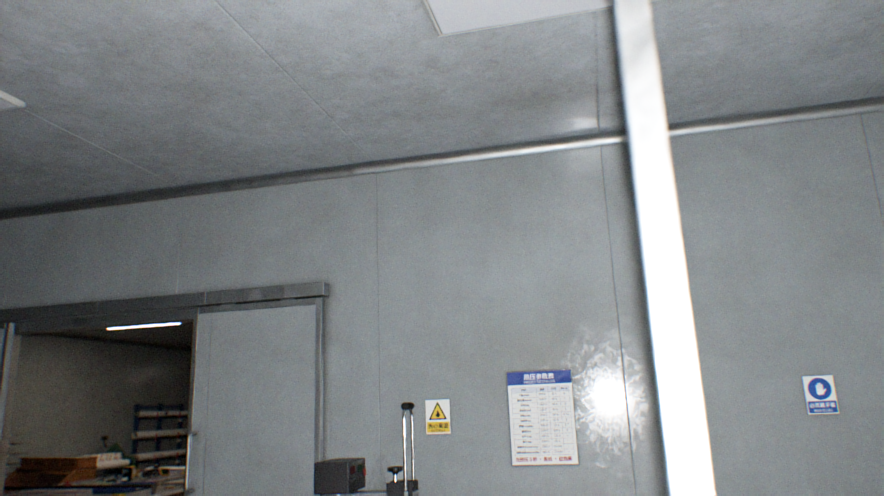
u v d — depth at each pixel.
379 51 2.414
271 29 2.247
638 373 2.974
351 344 3.329
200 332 3.484
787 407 2.800
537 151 3.331
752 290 2.941
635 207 3.151
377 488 3.130
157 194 3.808
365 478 3.154
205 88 2.634
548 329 3.114
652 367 2.966
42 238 3.947
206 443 3.329
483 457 3.048
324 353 3.352
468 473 3.047
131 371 11.319
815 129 3.038
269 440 3.254
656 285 0.707
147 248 3.753
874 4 2.239
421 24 2.254
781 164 3.038
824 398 2.769
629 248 3.113
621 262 3.106
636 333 3.016
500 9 2.155
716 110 3.032
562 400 3.016
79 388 10.160
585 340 3.062
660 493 2.839
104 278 3.775
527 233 3.247
